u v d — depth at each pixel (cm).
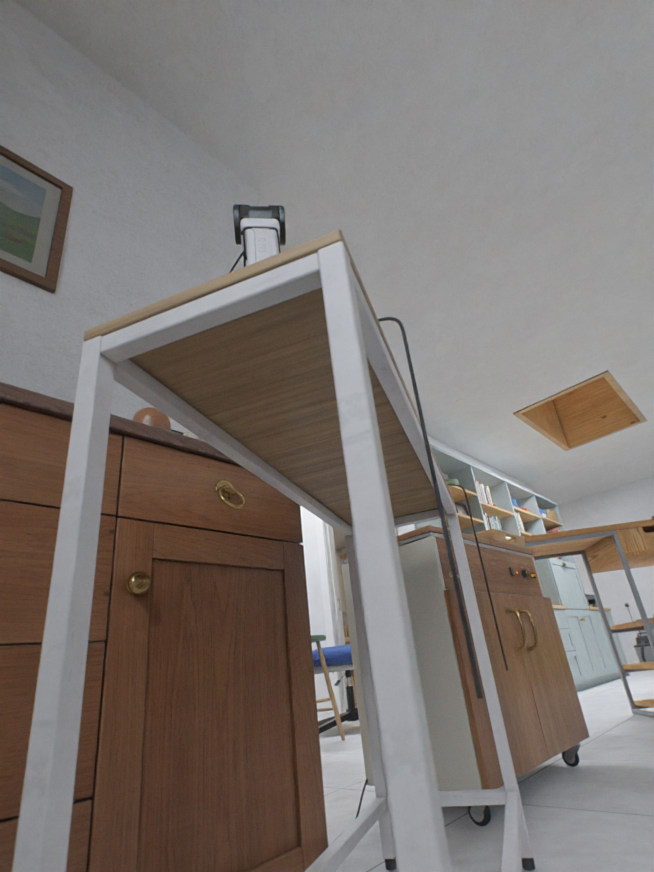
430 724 128.5
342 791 170.2
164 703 70.5
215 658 79.0
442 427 470.8
